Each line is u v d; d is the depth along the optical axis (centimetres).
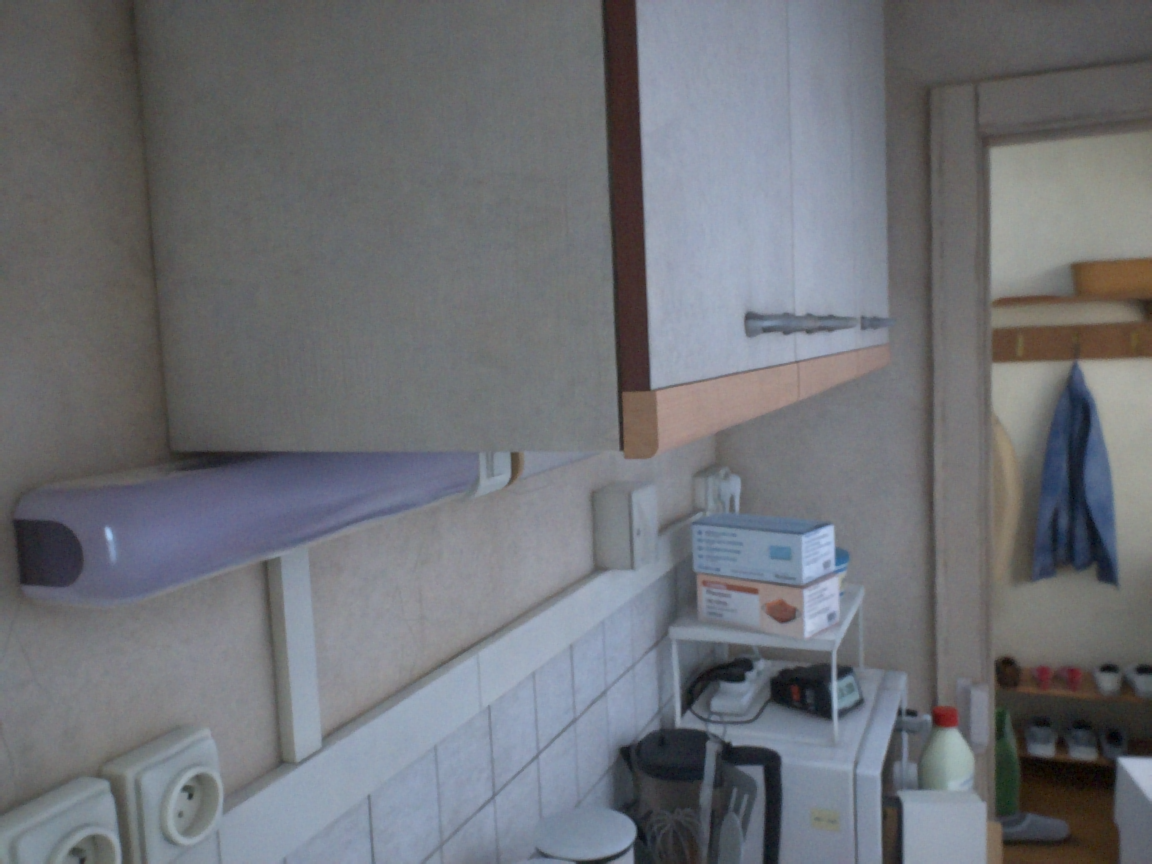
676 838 133.2
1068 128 169.0
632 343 53.5
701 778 132.5
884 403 181.1
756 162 76.2
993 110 167.9
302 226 60.8
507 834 110.4
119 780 60.8
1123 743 359.5
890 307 179.0
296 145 60.4
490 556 108.7
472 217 56.3
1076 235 368.2
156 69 63.9
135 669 64.2
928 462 179.2
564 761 124.7
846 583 187.1
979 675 178.2
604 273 53.6
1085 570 378.6
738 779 124.0
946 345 174.5
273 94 60.6
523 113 54.4
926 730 166.5
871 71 144.0
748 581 151.9
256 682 74.6
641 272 52.9
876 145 149.3
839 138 115.2
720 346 66.2
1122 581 374.2
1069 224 368.7
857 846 142.1
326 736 82.2
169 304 65.5
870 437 182.7
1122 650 376.6
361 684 86.7
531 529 118.1
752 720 159.3
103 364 62.0
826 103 106.8
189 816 64.8
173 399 66.2
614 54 52.2
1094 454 358.8
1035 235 373.5
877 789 140.1
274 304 62.2
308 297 61.2
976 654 177.9
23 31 57.1
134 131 64.3
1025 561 386.5
